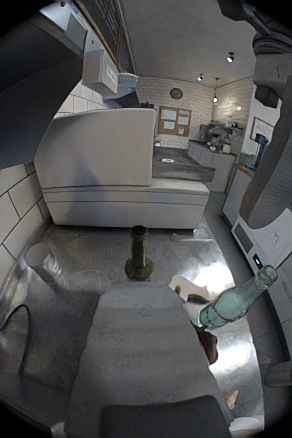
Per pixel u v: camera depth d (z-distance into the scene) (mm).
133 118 260
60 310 239
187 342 79
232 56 836
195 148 3277
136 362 61
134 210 422
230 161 2474
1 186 219
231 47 669
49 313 226
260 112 1641
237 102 1930
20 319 186
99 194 381
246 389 96
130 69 1592
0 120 130
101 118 253
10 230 265
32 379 84
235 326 229
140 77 2460
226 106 2354
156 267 367
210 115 3142
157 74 2283
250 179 1365
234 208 1731
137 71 2119
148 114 256
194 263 382
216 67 1400
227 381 127
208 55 1069
